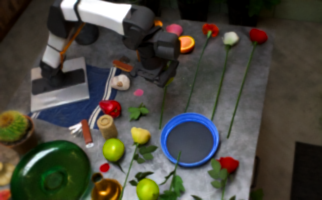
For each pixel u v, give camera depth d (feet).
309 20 8.778
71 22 3.434
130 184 3.656
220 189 3.512
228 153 3.728
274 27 8.845
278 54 8.321
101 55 4.792
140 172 3.496
